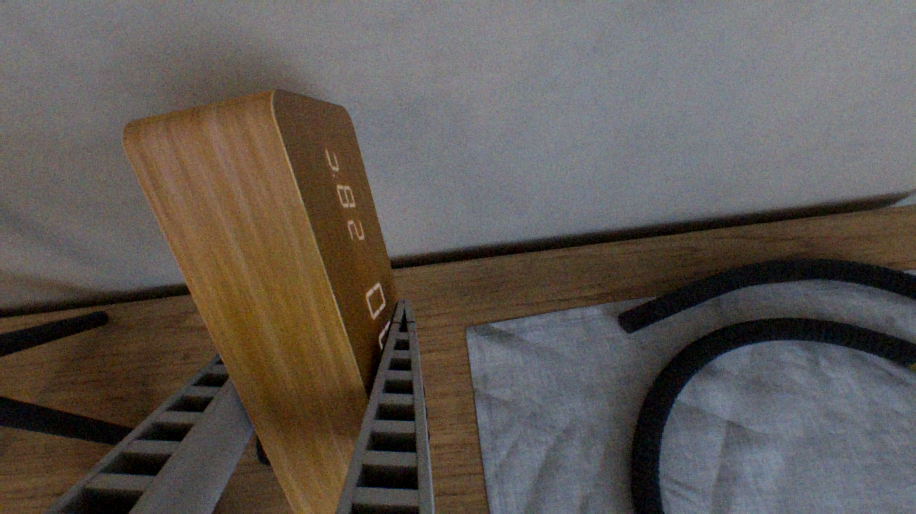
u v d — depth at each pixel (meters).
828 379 0.258
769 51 0.182
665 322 0.287
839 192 0.315
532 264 0.321
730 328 0.266
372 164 0.231
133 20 0.144
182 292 0.379
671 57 0.181
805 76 0.199
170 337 0.325
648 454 0.235
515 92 0.191
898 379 0.254
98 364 0.321
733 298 0.289
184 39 0.152
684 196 0.298
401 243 0.327
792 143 0.249
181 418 0.103
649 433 0.240
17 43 0.148
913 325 0.268
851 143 0.255
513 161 0.240
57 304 0.378
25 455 0.292
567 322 0.294
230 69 0.166
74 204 0.239
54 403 0.309
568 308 0.300
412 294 0.320
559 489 0.245
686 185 0.284
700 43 0.175
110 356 0.323
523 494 0.246
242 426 0.118
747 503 0.232
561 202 0.290
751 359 0.269
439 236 0.321
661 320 0.288
